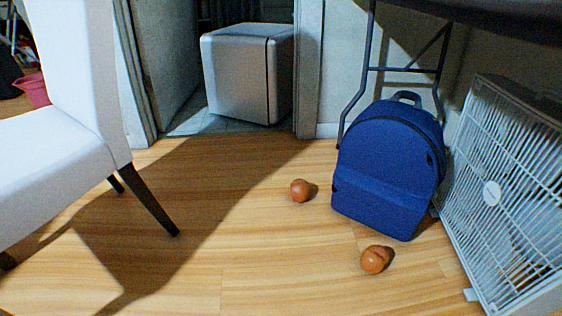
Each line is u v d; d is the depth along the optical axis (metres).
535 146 0.521
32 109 1.818
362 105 1.275
